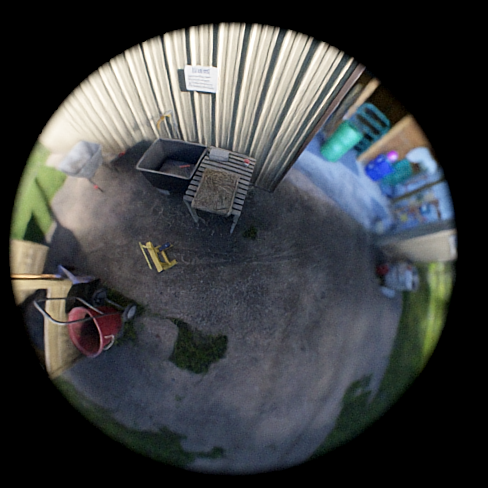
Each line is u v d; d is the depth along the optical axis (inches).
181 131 46.58
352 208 86.80
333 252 75.16
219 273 62.62
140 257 58.06
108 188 60.94
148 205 63.14
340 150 79.35
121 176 63.48
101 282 52.09
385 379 63.94
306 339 62.57
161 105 33.56
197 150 50.31
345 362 62.92
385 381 63.64
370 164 95.67
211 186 40.86
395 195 103.41
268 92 25.28
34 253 35.22
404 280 59.03
